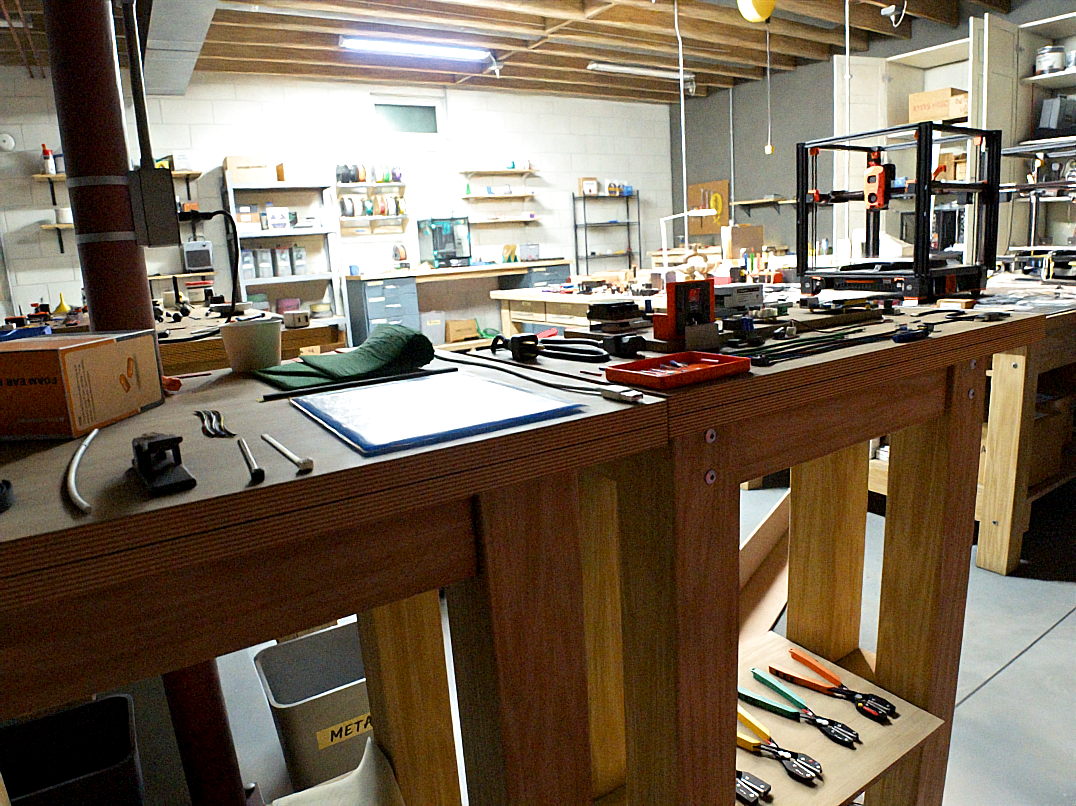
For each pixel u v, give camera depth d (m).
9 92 4.887
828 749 0.907
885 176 2.262
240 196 5.873
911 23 5.611
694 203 8.090
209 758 1.143
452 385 0.610
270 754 1.403
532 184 7.372
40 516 0.342
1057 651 1.553
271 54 5.270
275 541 0.379
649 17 5.158
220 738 1.156
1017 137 4.605
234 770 1.186
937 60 5.304
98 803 0.945
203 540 0.359
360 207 6.228
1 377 0.496
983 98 4.405
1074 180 2.619
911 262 2.354
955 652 0.985
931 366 0.735
